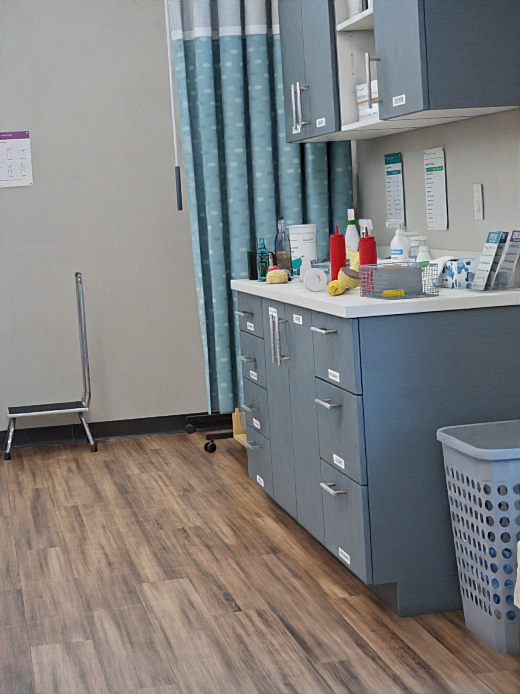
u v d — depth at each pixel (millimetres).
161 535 5404
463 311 4121
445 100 4058
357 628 4083
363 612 4236
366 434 4095
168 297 7777
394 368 4095
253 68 5868
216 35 5959
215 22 5954
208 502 5953
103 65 7603
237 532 5375
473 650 3821
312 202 5967
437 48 4040
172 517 5707
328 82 5059
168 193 7729
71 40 7559
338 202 6000
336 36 4978
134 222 7706
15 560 5152
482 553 3791
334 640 3985
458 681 3586
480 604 3880
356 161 6074
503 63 4083
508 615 3767
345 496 4301
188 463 6891
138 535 5428
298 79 5502
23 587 4767
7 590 4741
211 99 5840
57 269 7646
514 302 4137
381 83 4425
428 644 3897
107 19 7587
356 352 4071
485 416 4162
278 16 5877
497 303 4127
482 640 3899
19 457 7368
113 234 7689
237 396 6104
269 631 4107
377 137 5737
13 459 7318
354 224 5751
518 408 4180
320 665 3778
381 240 5801
